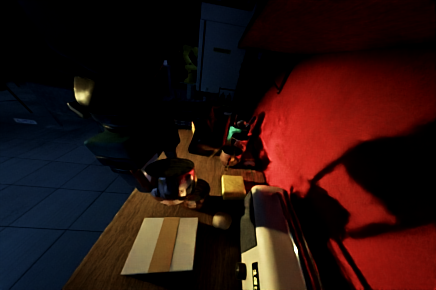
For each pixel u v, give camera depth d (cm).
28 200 105.6
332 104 29.4
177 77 462.9
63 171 132.4
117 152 14.4
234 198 43.1
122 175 17.9
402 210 16.2
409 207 15.7
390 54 20.6
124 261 28.3
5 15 6.8
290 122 44.6
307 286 16.7
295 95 44.9
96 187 122.8
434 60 16.1
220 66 180.4
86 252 84.5
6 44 7.2
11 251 80.4
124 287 25.3
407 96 17.8
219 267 29.6
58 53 8.5
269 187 33.6
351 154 23.3
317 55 37.7
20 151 146.4
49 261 79.0
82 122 213.9
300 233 25.1
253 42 34.9
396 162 17.6
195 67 264.2
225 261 30.6
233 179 48.6
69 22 7.9
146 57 11.4
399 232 16.1
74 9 7.7
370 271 17.9
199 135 16.6
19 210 99.0
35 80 328.9
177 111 14.7
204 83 196.0
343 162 24.4
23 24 7.2
